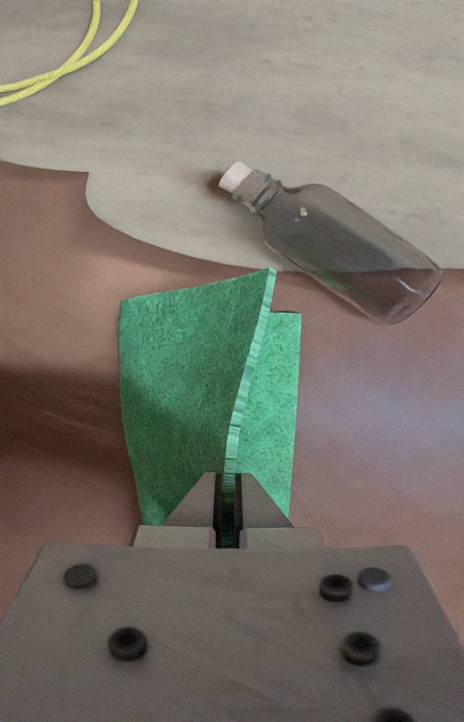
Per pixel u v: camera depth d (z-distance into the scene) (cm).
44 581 8.2
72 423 22.4
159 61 21.5
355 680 6.2
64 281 21.9
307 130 22.2
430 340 23.0
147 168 21.9
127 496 22.8
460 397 23.3
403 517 23.6
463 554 23.9
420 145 22.5
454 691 5.9
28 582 8.1
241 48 21.7
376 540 23.6
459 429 23.4
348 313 22.7
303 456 23.0
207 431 15.7
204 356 17.5
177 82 21.6
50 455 22.4
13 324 21.9
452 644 6.8
